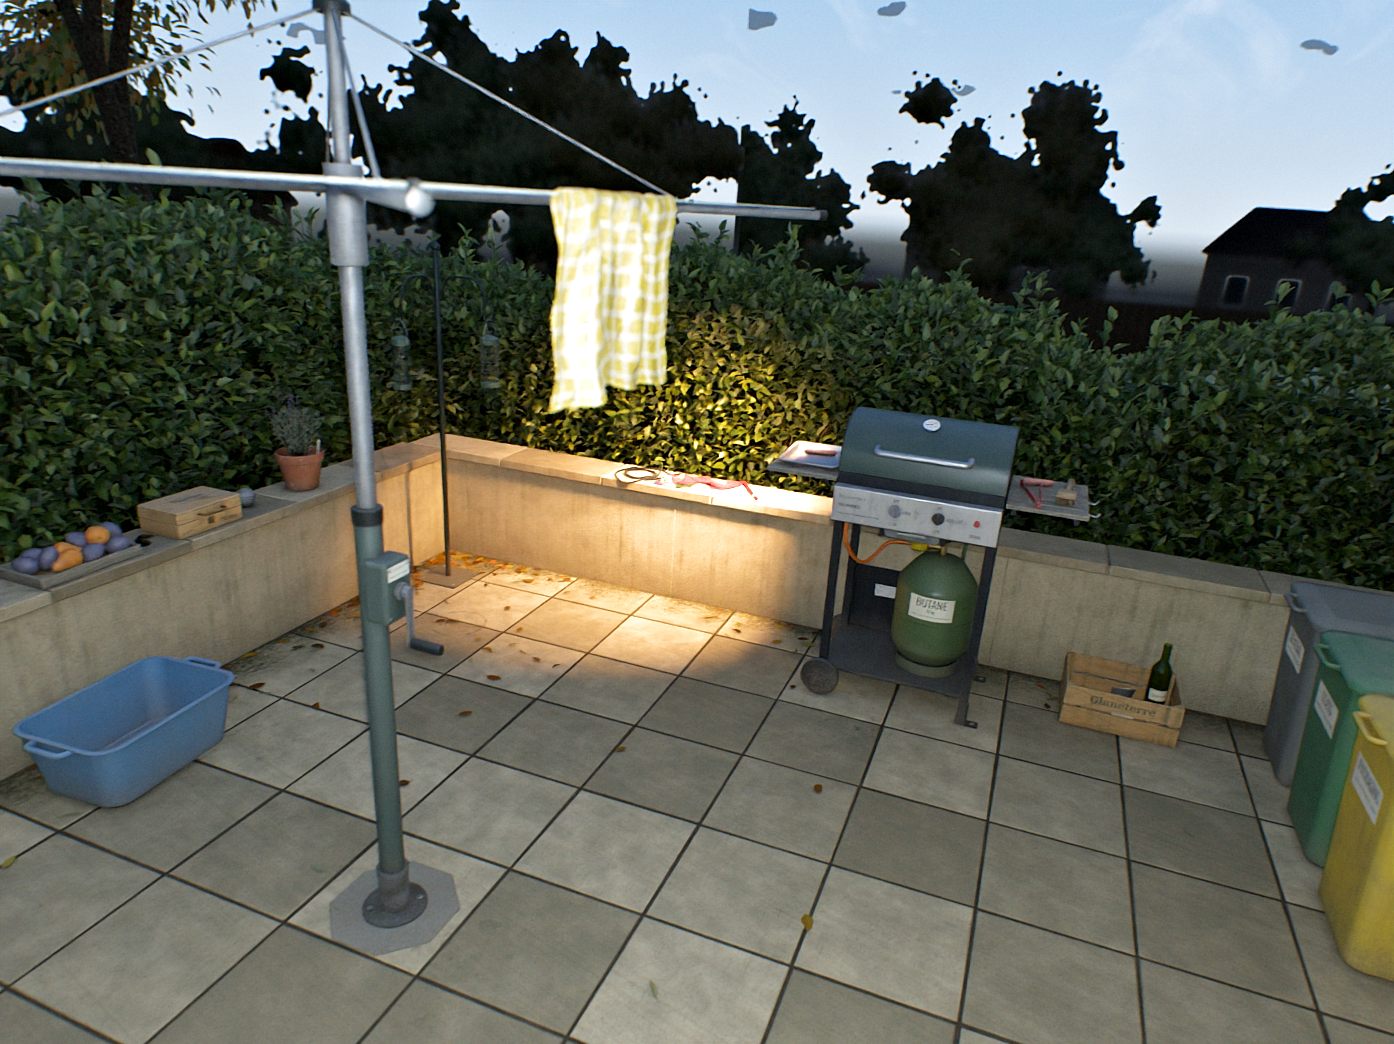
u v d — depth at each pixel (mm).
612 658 3709
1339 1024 2186
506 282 4855
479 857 2562
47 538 3147
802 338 4107
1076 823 2859
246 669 3456
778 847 2674
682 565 4233
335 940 2246
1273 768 3192
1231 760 3253
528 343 4704
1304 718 3012
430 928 2297
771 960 2272
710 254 4342
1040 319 3976
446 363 4918
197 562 3278
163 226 3486
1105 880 2617
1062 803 2954
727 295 4245
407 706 3279
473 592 4232
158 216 3503
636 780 2940
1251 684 3465
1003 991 2221
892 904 2478
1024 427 3896
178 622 3247
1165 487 3851
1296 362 3500
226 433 3834
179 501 3287
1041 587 3649
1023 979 2259
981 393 3992
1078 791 3023
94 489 3452
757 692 3514
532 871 2518
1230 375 3614
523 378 4730
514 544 4556
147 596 3111
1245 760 3259
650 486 4136
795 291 4240
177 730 2790
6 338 3073
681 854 2621
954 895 2523
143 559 3038
